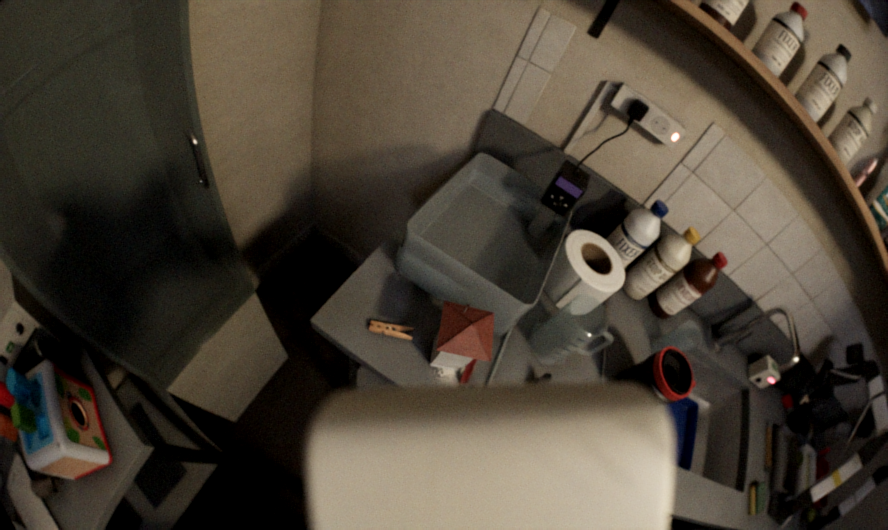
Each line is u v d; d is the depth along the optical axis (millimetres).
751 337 761
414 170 1019
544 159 774
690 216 686
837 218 440
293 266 1450
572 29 554
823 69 255
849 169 363
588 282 588
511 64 672
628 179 721
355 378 862
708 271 621
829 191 428
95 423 215
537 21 574
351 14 730
